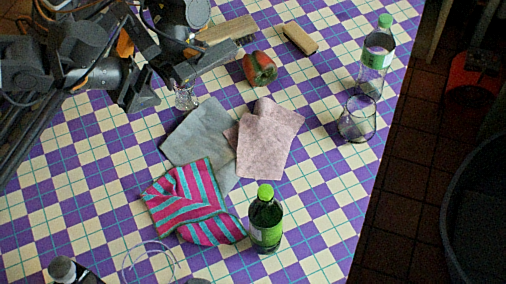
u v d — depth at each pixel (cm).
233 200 116.7
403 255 186.7
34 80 85.9
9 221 115.2
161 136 126.1
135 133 126.7
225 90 133.0
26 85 86.3
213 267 108.8
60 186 119.5
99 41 86.4
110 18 142.1
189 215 113.0
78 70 89.9
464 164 188.0
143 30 90.9
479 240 184.1
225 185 116.6
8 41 85.7
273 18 145.9
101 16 141.7
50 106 127.7
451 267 174.6
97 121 128.8
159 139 125.6
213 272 108.2
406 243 189.0
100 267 109.3
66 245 112.0
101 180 120.1
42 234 113.4
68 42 84.4
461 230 186.1
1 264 110.1
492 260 180.3
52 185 119.7
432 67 231.5
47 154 124.1
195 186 117.9
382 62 117.2
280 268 108.4
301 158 122.1
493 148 192.7
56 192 118.7
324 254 109.7
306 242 111.2
